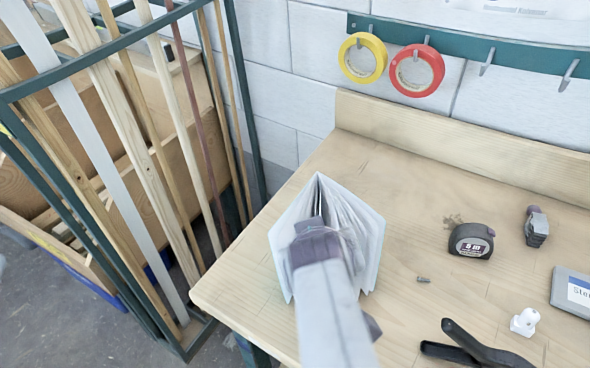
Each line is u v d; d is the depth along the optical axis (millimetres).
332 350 190
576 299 669
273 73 1116
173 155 1255
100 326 1643
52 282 1808
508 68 759
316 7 906
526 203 837
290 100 1148
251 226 832
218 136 1416
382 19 822
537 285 706
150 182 1026
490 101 818
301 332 211
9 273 1862
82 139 817
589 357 628
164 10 1207
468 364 592
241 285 735
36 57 683
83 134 814
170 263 1795
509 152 824
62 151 787
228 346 1548
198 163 1375
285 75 1095
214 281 744
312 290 235
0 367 1578
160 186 1065
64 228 1359
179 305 1467
